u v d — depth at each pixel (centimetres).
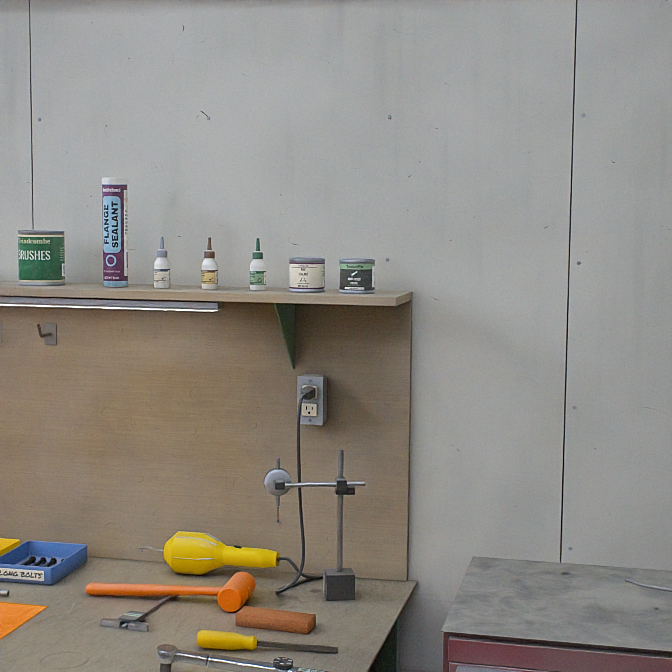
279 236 270.7
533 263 258.8
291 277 256.9
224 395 275.2
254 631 237.2
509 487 264.6
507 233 259.4
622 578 246.8
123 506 283.4
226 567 279.2
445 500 268.0
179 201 275.2
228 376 274.6
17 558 280.0
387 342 265.6
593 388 258.5
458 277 262.7
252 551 270.1
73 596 257.5
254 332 272.2
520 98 256.1
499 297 261.1
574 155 254.8
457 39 257.9
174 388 277.8
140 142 275.9
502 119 257.4
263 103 268.7
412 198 263.3
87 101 277.9
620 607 228.7
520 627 217.2
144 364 278.8
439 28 258.5
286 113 267.7
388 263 265.8
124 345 279.5
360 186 265.6
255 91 268.8
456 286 263.0
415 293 265.1
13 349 285.9
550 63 254.1
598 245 255.4
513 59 255.7
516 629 216.2
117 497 283.5
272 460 274.1
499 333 261.8
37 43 279.2
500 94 257.0
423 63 260.0
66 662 220.2
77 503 286.0
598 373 258.0
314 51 265.0
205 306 256.5
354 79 263.6
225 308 273.2
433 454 267.6
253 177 270.8
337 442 270.3
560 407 260.4
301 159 268.0
